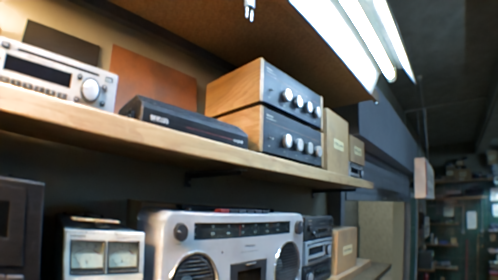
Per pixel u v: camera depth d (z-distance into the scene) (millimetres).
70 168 516
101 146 486
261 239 574
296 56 812
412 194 3605
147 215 467
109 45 602
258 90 624
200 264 453
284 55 813
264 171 696
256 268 597
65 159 509
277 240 614
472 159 4670
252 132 625
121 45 626
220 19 660
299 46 756
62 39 508
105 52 593
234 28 695
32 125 341
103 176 573
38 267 255
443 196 5064
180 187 732
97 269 334
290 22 653
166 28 701
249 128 635
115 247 364
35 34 460
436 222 4892
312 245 756
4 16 414
